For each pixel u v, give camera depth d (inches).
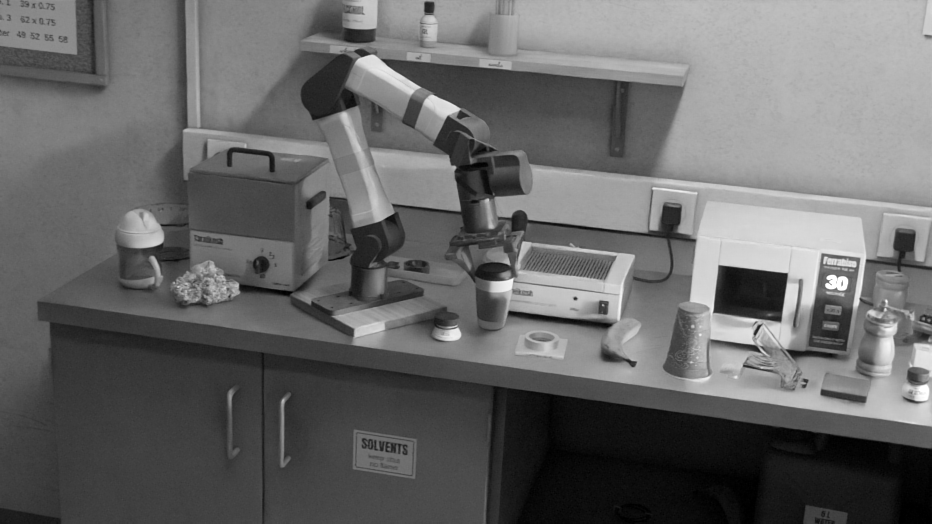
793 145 97.15
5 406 121.13
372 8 97.99
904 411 79.47
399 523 89.30
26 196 113.74
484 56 95.77
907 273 97.62
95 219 112.85
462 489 87.35
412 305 90.37
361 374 86.47
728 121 97.72
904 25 92.79
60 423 93.31
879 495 88.59
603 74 93.66
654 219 99.04
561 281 89.54
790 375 82.46
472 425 85.71
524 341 85.86
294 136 106.20
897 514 89.20
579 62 95.39
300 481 90.12
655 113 98.81
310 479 89.88
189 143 106.52
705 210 91.79
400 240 89.26
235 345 87.01
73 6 106.65
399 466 87.92
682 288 98.70
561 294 89.81
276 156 96.02
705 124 98.19
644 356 85.65
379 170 103.40
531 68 94.74
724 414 80.47
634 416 104.99
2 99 111.38
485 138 84.76
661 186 98.52
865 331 84.30
